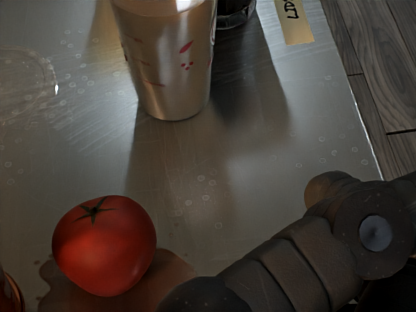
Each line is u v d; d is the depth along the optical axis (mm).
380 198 138
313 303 131
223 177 534
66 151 554
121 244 436
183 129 564
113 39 629
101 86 595
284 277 130
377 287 150
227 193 525
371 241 135
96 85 596
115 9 488
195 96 552
